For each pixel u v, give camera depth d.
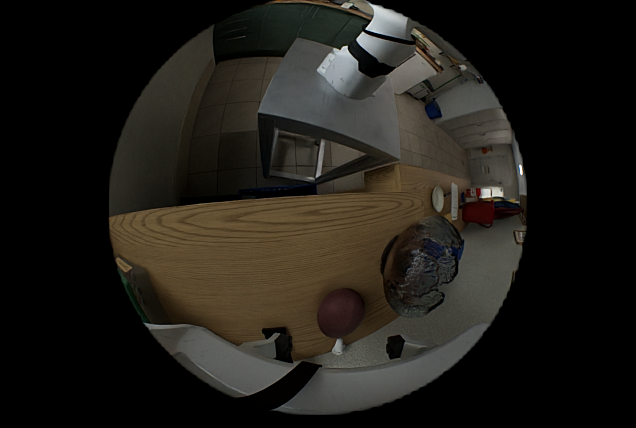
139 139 0.206
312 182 0.979
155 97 0.188
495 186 2.091
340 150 1.203
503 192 1.716
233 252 0.134
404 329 0.197
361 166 0.492
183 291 0.106
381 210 0.199
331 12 0.310
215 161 0.863
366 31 0.108
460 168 2.526
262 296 0.144
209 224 0.124
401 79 1.137
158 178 0.443
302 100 0.261
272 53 0.868
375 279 0.201
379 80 0.241
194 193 0.812
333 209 0.172
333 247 0.173
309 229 0.162
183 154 0.692
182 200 0.633
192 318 0.104
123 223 0.058
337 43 0.757
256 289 0.142
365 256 0.191
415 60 0.715
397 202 0.211
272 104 0.240
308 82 0.263
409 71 0.941
